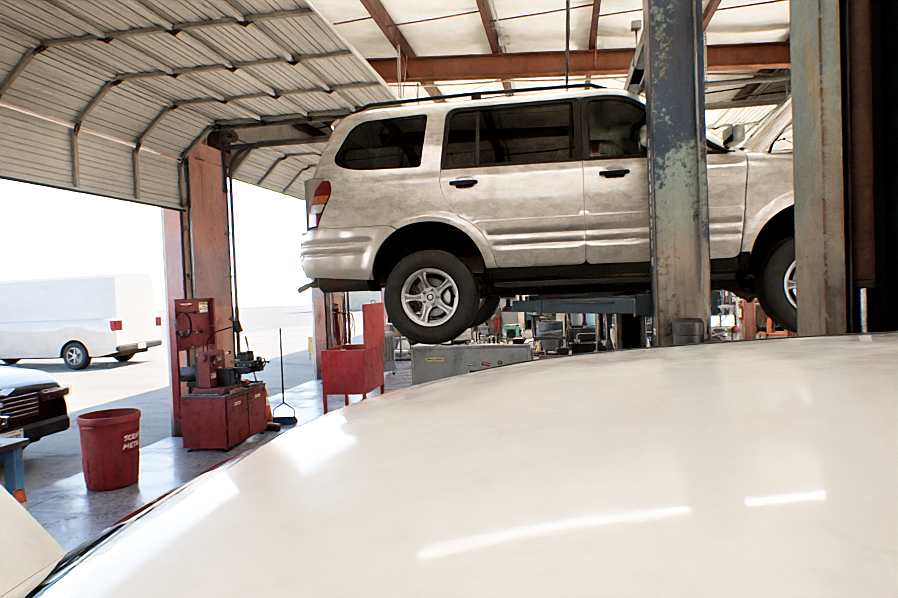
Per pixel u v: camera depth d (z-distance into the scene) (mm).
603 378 839
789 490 393
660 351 1155
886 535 327
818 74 2040
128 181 7198
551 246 4631
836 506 365
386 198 4847
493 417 675
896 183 2156
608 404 668
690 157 3737
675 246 3768
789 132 9812
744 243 4394
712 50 7571
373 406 921
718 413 583
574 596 306
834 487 391
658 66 3753
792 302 4380
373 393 11144
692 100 3725
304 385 12392
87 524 5224
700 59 3710
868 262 2081
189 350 8282
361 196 4889
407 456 577
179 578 416
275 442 800
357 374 7353
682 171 3748
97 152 6752
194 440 7464
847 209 2238
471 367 7608
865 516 349
